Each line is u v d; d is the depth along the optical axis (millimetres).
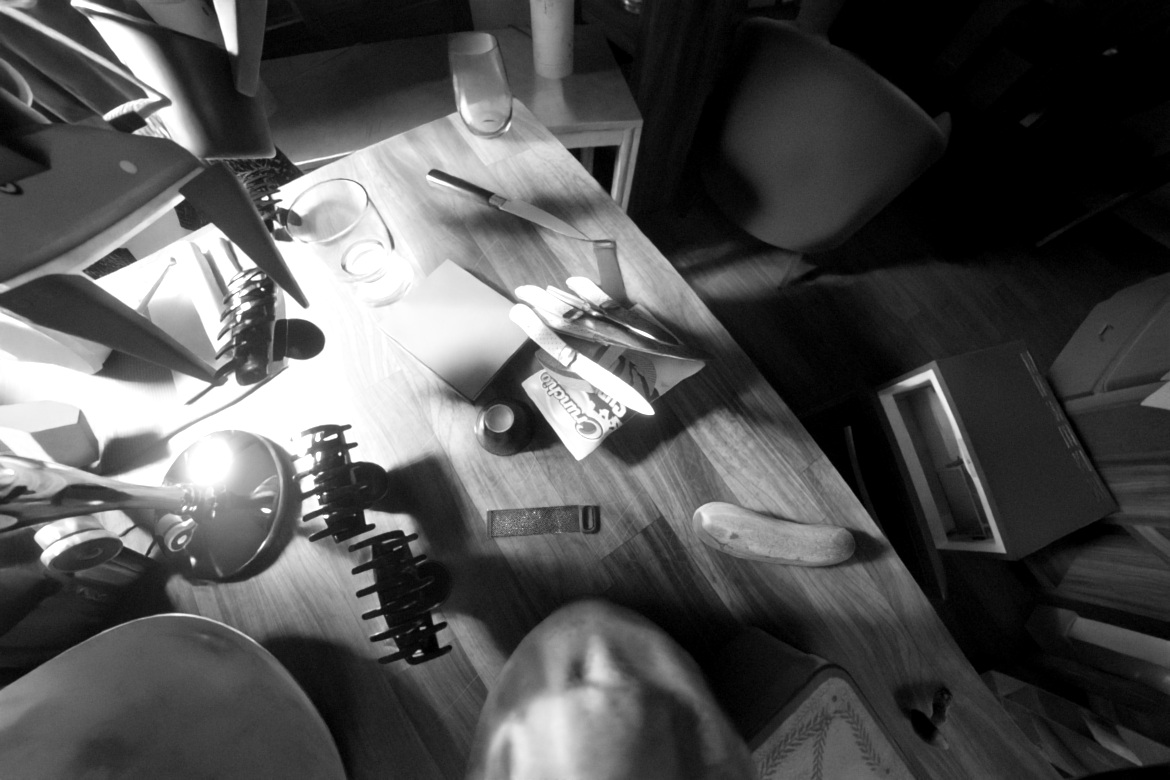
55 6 642
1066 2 1513
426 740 252
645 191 1263
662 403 357
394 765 243
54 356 271
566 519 316
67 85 672
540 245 406
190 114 218
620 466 334
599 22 818
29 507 157
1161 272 1654
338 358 347
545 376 339
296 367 340
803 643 295
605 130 666
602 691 106
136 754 223
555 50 632
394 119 618
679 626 295
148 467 296
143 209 165
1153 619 1042
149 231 419
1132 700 765
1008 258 1568
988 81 1942
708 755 87
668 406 356
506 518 311
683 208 1444
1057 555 1008
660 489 330
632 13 811
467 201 421
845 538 292
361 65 675
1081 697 727
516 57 705
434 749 250
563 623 166
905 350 1315
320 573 285
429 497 313
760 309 1313
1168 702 747
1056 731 895
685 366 325
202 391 319
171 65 202
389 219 405
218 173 174
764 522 289
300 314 359
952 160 1792
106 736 220
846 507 337
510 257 398
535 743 92
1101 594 883
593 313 286
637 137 692
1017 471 744
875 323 1342
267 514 283
